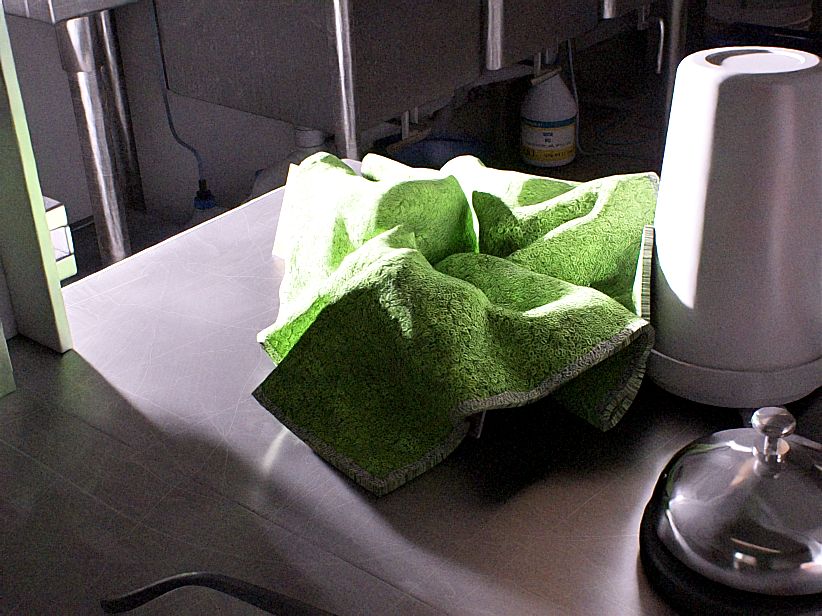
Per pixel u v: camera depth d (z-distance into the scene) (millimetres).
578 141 3383
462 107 3216
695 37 3733
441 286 497
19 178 545
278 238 677
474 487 479
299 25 1845
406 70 1949
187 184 2507
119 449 513
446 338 480
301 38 1854
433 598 423
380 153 2679
